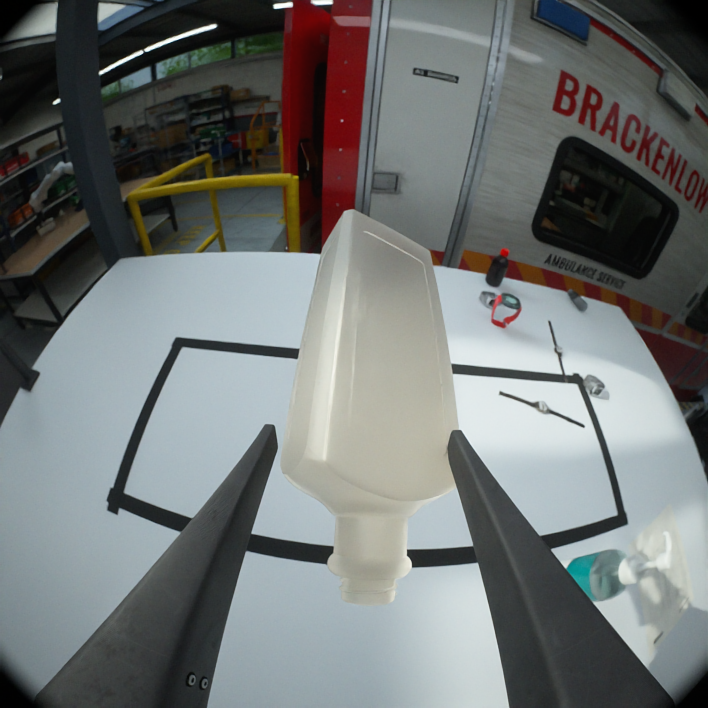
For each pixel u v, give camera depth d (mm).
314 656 216
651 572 230
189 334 546
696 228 655
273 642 223
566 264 1053
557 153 703
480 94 619
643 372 577
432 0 376
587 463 403
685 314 1052
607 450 419
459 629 242
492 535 56
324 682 190
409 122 740
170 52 2937
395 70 601
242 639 219
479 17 394
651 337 1263
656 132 456
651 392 527
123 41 1645
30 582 146
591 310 745
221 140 4912
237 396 461
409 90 651
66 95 310
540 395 505
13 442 298
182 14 1507
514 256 1079
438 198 944
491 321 641
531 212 915
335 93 678
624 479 373
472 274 776
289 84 647
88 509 282
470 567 303
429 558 314
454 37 475
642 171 614
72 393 412
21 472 268
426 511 360
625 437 437
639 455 405
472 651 217
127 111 3812
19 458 284
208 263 729
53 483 285
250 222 2919
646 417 471
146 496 325
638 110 432
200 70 3457
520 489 379
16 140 793
